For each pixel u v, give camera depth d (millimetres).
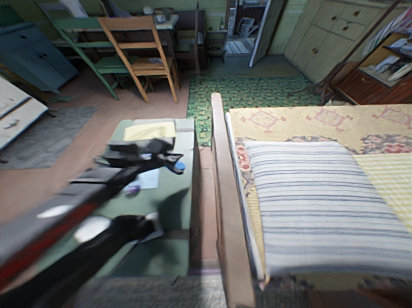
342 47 1481
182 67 2135
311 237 264
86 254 210
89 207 196
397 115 626
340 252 252
